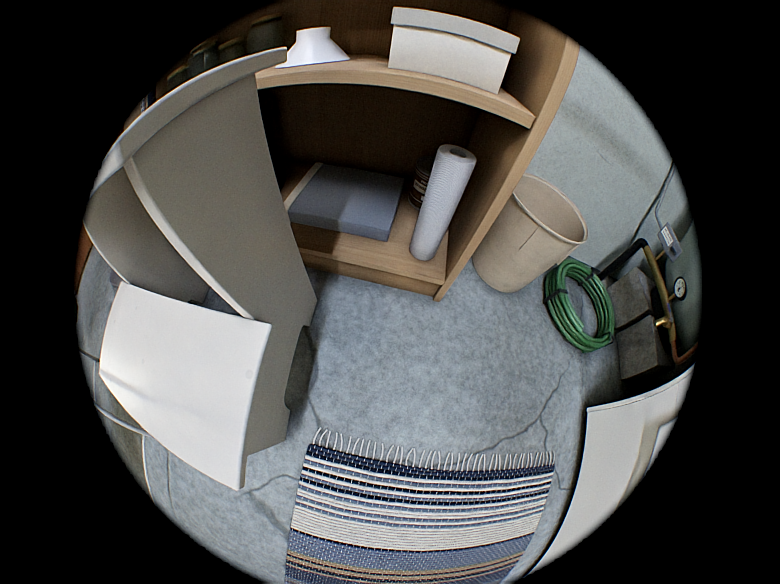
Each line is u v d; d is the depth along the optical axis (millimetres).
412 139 531
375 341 505
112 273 277
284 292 330
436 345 515
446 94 179
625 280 576
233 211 172
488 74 171
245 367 217
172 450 145
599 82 178
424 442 409
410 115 470
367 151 589
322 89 427
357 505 326
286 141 582
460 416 440
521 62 176
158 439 144
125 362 174
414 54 170
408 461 388
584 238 390
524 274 508
